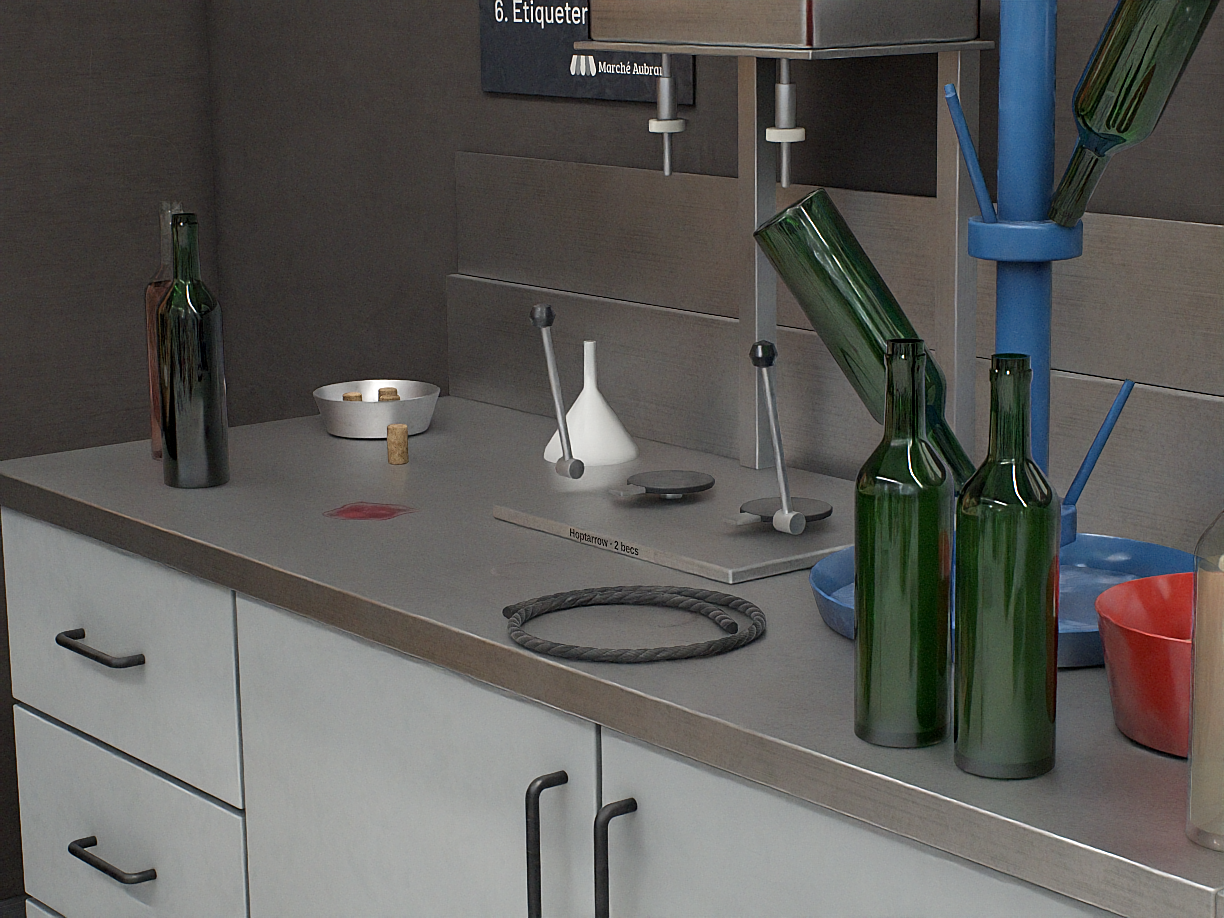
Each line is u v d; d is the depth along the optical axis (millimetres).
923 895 1881
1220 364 2447
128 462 3029
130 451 3093
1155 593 2038
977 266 2678
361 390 3253
